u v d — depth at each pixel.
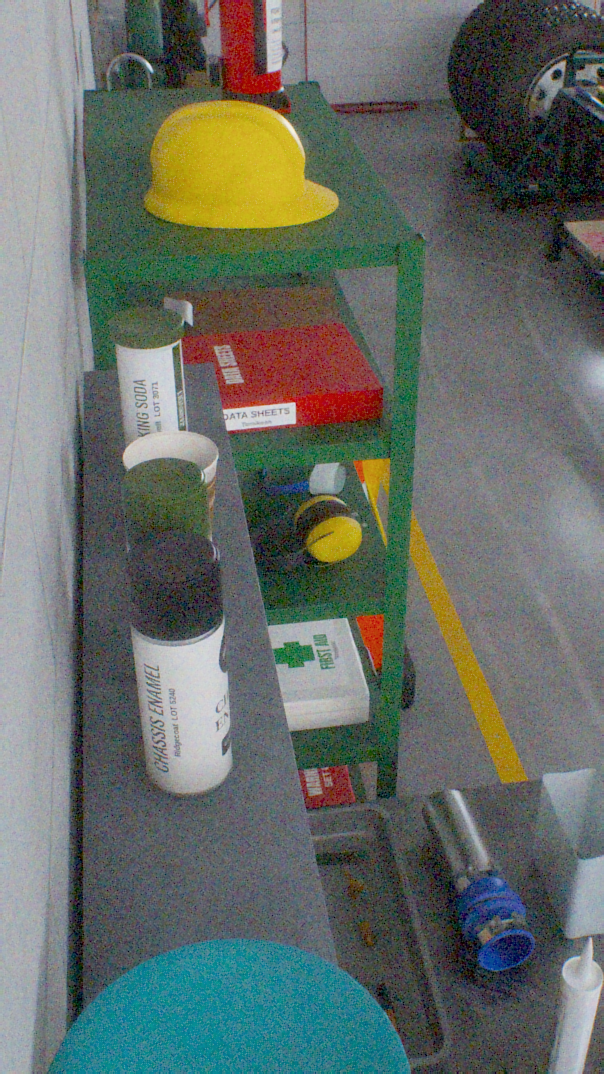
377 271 6.357
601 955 1.711
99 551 1.118
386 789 2.169
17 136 0.934
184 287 2.243
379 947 1.719
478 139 8.479
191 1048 0.556
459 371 5.347
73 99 2.194
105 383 1.411
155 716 0.820
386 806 1.950
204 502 0.857
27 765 0.639
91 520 1.162
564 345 5.580
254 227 1.627
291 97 2.233
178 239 1.594
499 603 3.905
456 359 5.451
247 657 0.989
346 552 1.981
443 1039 1.550
